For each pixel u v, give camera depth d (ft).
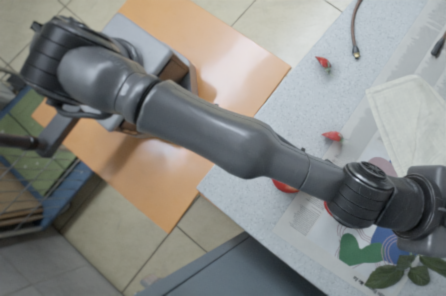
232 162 0.914
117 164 2.628
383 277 1.873
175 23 2.883
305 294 2.308
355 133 2.115
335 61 2.215
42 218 4.372
